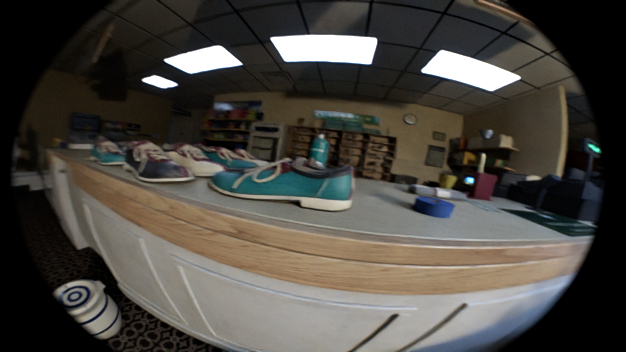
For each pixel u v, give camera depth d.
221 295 0.264
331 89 2.998
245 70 2.348
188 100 4.180
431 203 0.266
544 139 1.035
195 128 5.538
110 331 0.211
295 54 1.794
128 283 0.413
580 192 0.216
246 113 3.648
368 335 0.222
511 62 0.822
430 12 0.674
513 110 1.481
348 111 3.278
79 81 1.462
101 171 0.269
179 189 0.258
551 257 0.110
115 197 0.251
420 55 1.348
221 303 0.273
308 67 2.165
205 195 0.251
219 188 0.271
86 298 0.228
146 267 0.316
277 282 0.225
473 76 1.374
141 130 3.479
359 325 0.219
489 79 1.285
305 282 0.190
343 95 3.234
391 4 0.711
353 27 1.122
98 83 1.879
